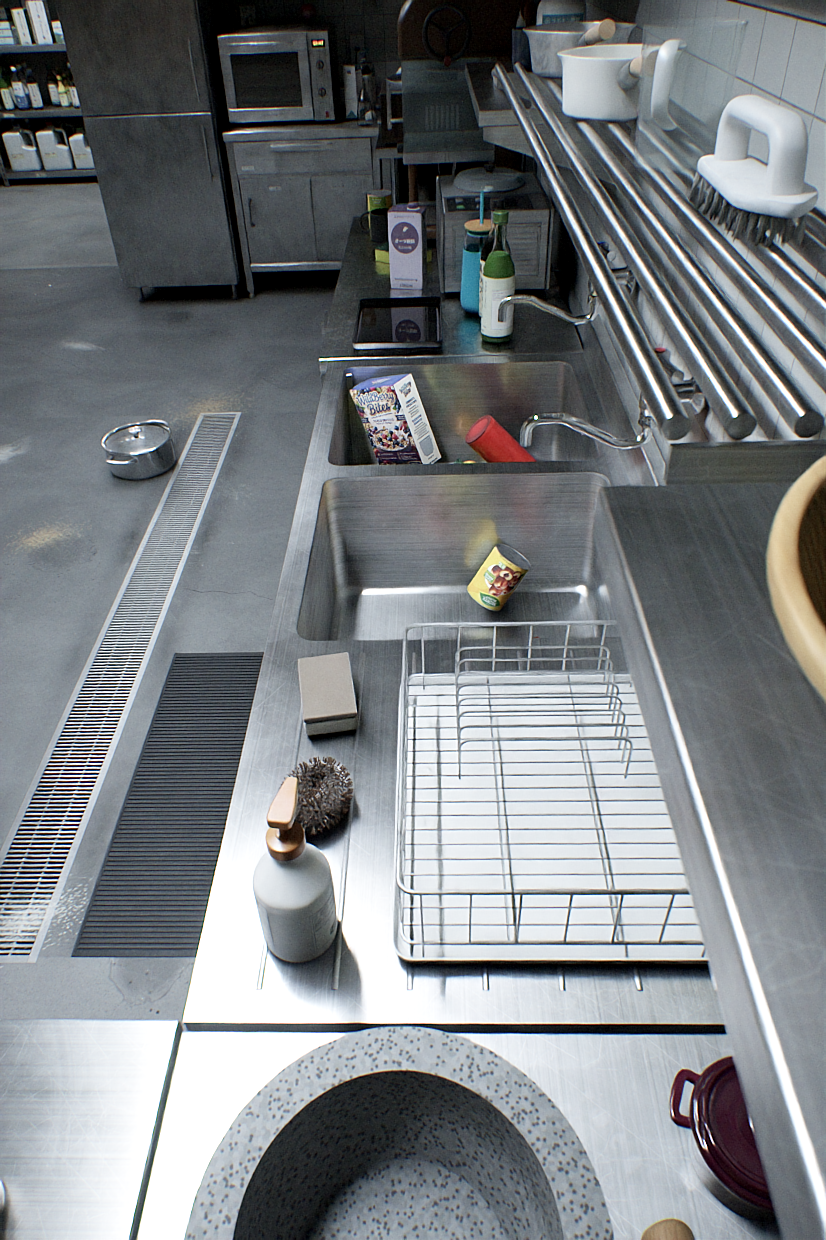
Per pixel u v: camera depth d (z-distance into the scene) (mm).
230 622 2471
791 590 238
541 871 868
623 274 1519
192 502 3005
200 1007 776
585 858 846
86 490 3089
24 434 3456
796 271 601
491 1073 580
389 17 4298
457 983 784
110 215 4288
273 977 795
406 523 1568
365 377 1899
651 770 965
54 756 2092
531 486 1513
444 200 2169
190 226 4314
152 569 2700
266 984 790
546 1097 568
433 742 1010
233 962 808
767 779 252
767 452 442
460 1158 616
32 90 6508
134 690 2264
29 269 5176
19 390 3794
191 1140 691
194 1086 723
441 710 1050
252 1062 736
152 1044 751
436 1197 611
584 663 1113
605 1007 762
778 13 909
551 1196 531
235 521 2891
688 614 312
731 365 1061
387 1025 762
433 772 974
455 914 834
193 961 1663
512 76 1520
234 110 4138
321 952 805
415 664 1121
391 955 808
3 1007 1605
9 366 4012
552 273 2325
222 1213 522
